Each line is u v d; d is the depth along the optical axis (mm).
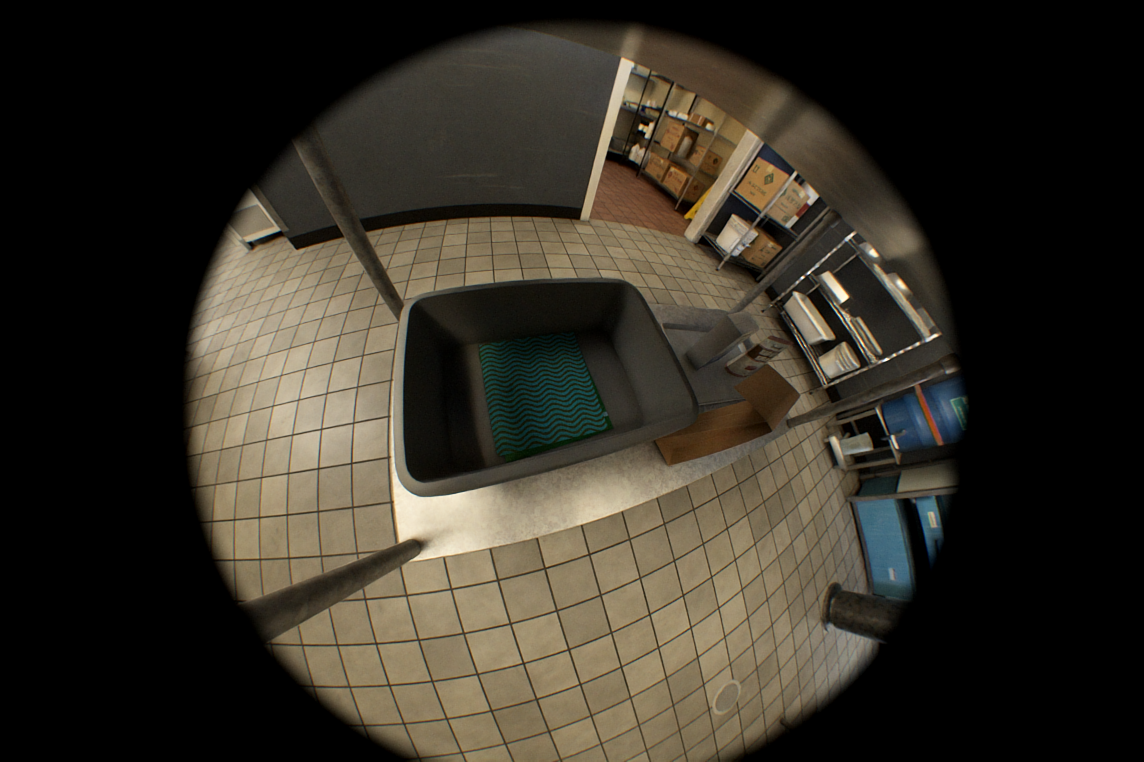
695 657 537
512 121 721
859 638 619
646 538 693
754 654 557
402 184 832
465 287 376
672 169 1927
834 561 807
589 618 556
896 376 869
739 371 707
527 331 525
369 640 377
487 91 557
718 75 107
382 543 508
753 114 162
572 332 572
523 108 671
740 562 716
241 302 607
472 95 556
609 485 495
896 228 131
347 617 384
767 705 450
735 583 677
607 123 799
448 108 577
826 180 212
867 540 845
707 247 1824
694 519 753
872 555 794
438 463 335
